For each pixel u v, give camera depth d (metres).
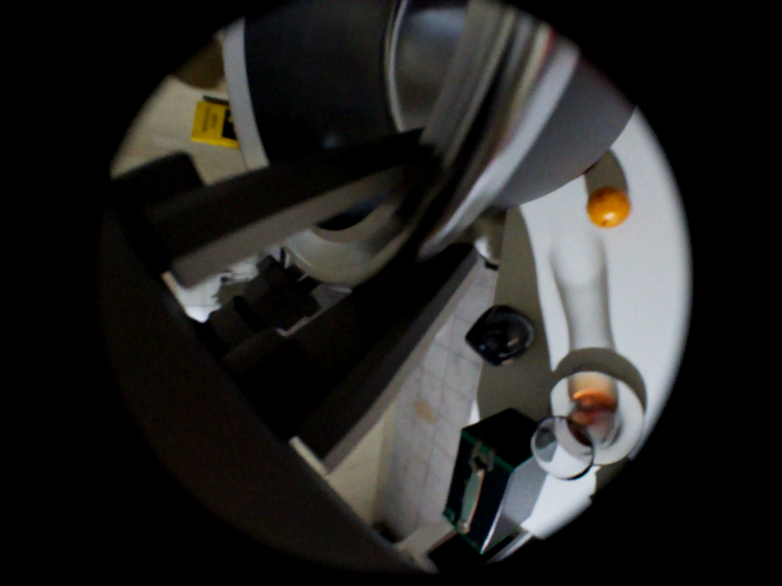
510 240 0.367
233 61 0.111
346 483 1.633
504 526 0.262
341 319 0.057
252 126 0.122
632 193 0.240
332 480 1.569
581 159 0.074
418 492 1.624
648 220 0.228
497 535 0.259
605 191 0.238
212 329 0.331
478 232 0.853
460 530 0.280
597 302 0.270
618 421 0.236
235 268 1.592
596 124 0.058
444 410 1.473
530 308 0.339
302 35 0.116
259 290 0.341
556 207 0.312
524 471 0.253
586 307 0.280
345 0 0.113
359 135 0.148
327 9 0.113
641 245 0.234
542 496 0.299
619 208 0.229
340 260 0.074
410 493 1.694
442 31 0.115
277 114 0.124
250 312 0.351
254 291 0.343
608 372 0.256
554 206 0.314
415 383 1.705
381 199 0.124
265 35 0.107
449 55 0.118
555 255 0.313
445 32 0.114
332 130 0.139
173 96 0.611
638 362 0.231
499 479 0.250
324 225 0.094
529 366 0.335
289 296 0.360
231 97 0.119
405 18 0.128
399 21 0.132
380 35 0.137
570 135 0.054
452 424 1.415
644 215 0.231
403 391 1.813
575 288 0.291
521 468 0.247
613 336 0.255
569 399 0.278
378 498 1.909
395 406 1.824
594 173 0.273
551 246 0.317
